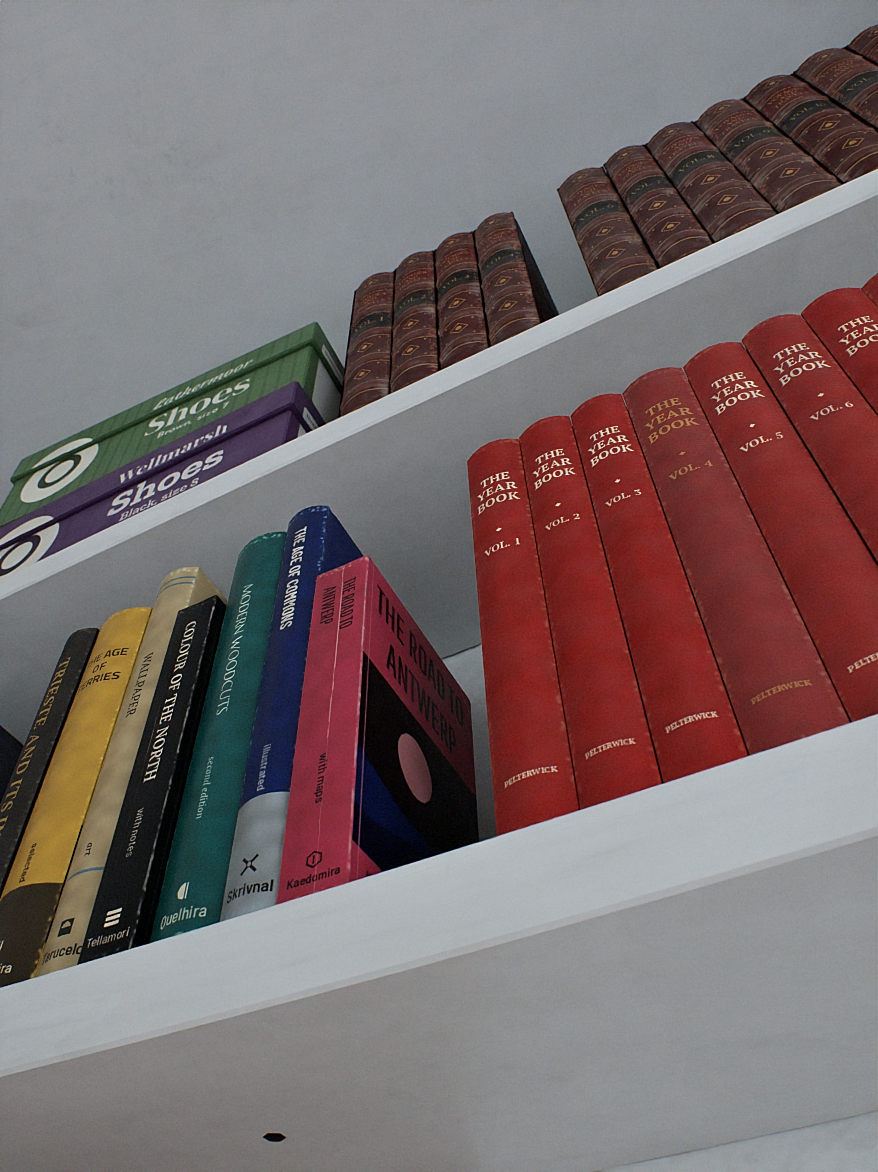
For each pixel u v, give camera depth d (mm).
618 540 366
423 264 694
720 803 257
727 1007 286
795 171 524
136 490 654
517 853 276
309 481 548
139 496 643
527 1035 294
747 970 272
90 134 754
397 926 278
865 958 269
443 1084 316
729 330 493
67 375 888
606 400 441
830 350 391
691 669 303
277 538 502
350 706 368
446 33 713
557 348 498
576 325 493
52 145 758
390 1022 287
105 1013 306
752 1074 317
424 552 582
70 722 460
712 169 575
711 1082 320
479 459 456
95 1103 323
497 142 764
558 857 269
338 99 742
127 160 767
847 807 239
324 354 720
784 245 465
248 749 390
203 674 441
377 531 571
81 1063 303
